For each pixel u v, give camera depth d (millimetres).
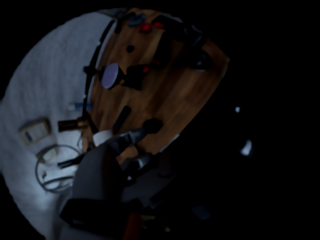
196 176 694
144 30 114
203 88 104
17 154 313
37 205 558
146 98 222
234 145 132
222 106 353
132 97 261
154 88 194
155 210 1288
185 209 775
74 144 1249
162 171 58
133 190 50
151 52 159
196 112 131
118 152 104
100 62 385
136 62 209
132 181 1710
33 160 569
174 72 140
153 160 1178
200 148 652
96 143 323
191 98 132
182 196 837
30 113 372
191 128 704
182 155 827
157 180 52
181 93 146
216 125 485
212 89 89
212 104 466
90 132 722
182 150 821
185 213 762
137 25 127
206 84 95
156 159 1133
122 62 254
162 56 129
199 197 631
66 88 555
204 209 518
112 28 298
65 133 928
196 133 669
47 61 238
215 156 517
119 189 57
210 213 403
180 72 129
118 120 300
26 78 171
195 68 96
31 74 193
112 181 51
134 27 141
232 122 329
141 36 150
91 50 418
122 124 332
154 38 127
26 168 460
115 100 337
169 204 1016
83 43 319
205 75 89
